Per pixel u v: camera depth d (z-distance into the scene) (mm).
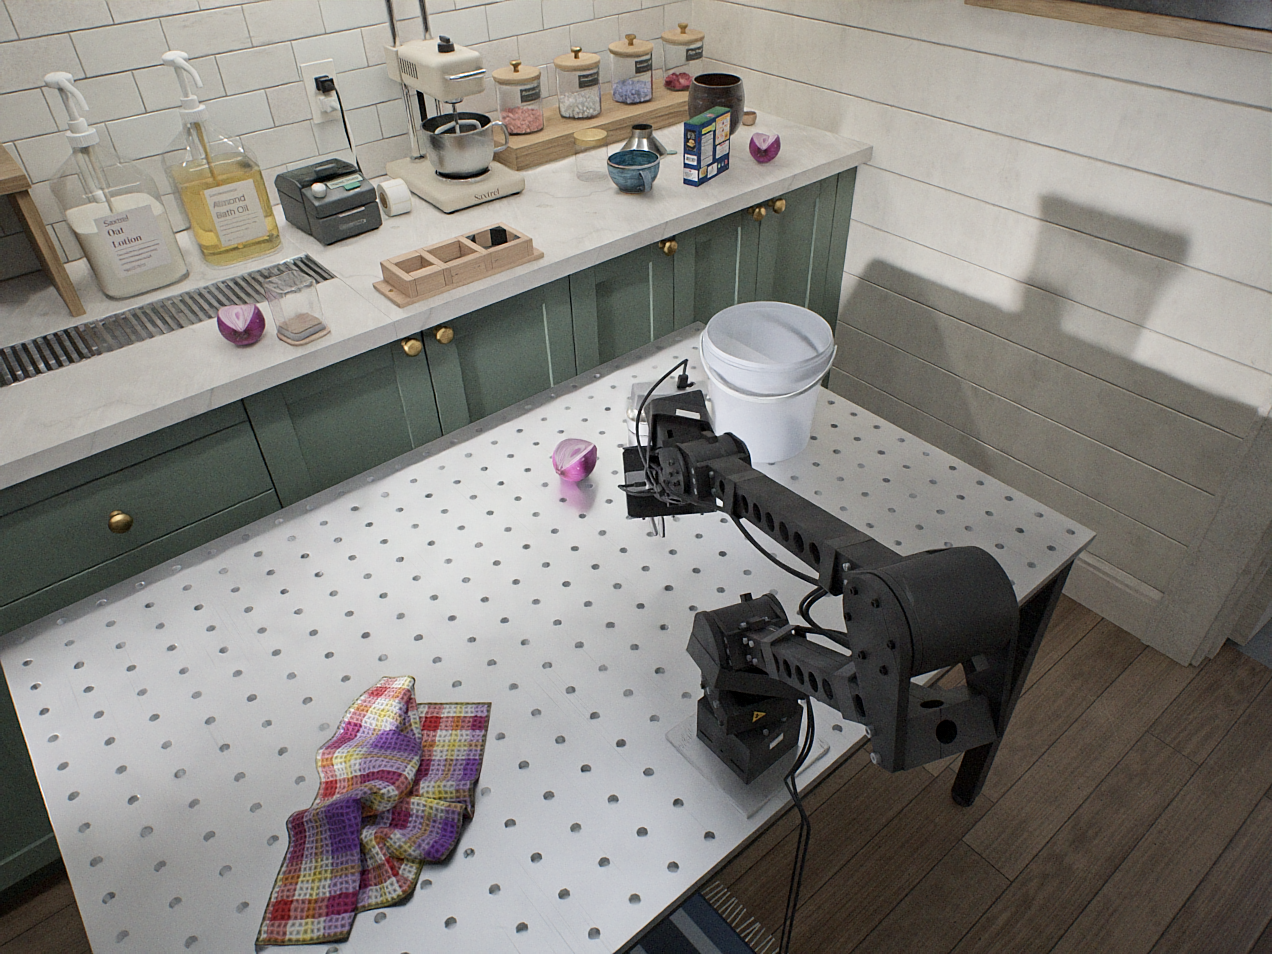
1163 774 1746
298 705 1076
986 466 2166
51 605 1342
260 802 975
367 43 1816
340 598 1214
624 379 1628
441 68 1654
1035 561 1228
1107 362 1809
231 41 1658
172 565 1277
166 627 1183
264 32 1686
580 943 847
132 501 1345
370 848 891
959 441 2200
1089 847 1634
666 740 1021
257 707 1075
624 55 2072
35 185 1569
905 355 2220
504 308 1623
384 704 1047
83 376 1338
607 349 1858
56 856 1570
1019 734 1828
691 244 1857
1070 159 1696
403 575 1246
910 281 2112
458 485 1400
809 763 982
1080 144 1669
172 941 860
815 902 1571
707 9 2253
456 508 1356
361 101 1865
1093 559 2031
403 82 1819
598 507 1348
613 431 1501
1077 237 1749
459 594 1213
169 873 914
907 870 1611
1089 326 1807
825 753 1001
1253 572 1774
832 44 2005
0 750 1411
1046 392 1949
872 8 1889
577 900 879
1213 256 1571
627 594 1203
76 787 997
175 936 864
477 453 1465
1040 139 1725
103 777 1006
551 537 1298
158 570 1269
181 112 1501
